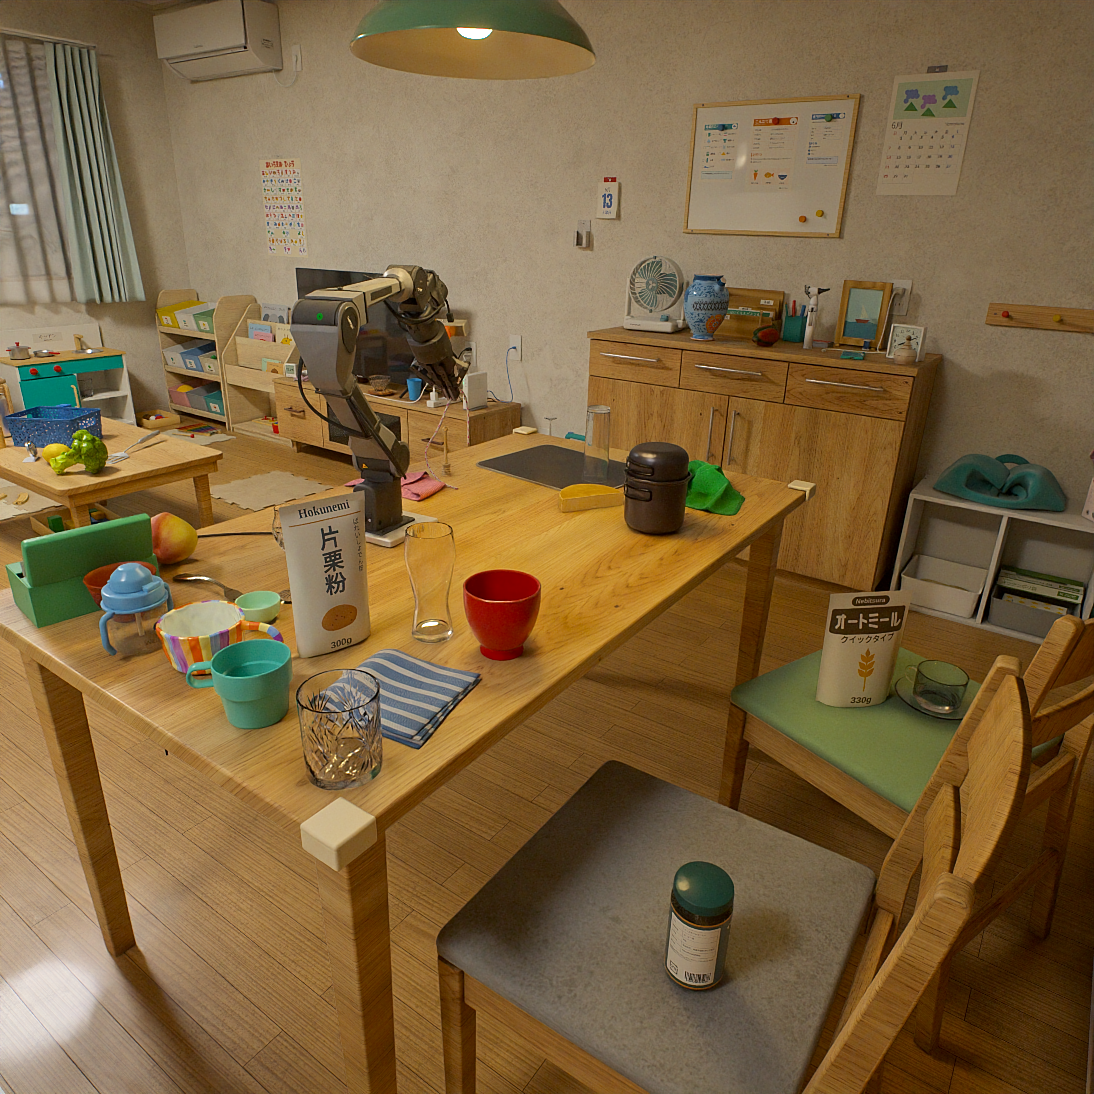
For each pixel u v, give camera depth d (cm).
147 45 457.3
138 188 472.7
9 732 195.4
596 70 313.1
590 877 100.5
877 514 260.7
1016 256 251.0
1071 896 155.3
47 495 261.9
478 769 187.6
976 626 263.3
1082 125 231.7
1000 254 253.3
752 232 295.4
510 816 172.9
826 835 169.9
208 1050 121.7
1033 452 264.5
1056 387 255.2
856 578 271.3
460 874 156.9
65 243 445.2
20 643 102.3
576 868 101.9
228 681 81.5
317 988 132.4
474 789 180.9
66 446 274.0
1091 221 237.2
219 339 464.0
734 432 281.5
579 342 355.3
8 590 114.4
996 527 276.0
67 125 419.6
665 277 297.5
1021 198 245.7
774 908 96.6
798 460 270.9
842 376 254.1
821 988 87.0
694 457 293.6
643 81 303.6
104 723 200.2
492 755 192.7
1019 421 264.2
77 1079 116.8
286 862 158.5
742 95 284.3
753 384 272.2
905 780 120.9
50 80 409.3
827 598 281.7
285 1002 129.8
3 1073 117.2
